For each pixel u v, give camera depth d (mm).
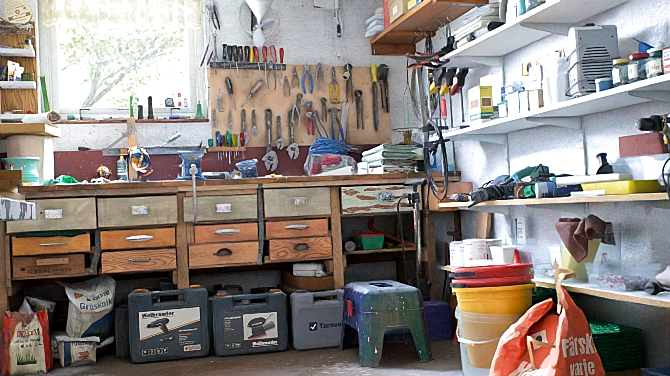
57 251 3432
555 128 3138
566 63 3041
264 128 4332
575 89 2540
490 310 2518
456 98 4073
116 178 4083
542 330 2340
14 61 3968
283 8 4418
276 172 4341
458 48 3393
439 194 3800
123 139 4124
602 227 2523
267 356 3426
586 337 2063
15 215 1338
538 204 2869
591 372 2051
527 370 2246
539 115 2832
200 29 4313
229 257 3696
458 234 3941
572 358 2020
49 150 3827
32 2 4019
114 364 3409
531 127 3297
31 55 3967
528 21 2871
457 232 3972
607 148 2801
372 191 3898
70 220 3469
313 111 4421
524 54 3359
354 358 3287
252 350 3488
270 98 4349
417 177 3973
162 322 3422
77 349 3419
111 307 3596
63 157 4009
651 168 2568
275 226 3770
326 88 4450
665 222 2511
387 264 4536
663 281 2105
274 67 4352
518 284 2532
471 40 3343
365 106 4516
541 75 2933
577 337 2050
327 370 3070
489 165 3728
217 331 3458
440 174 4010
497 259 3097
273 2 4402
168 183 3598
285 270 4353
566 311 2022
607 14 2770
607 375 2499
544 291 2977
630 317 2708
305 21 4453
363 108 4512
